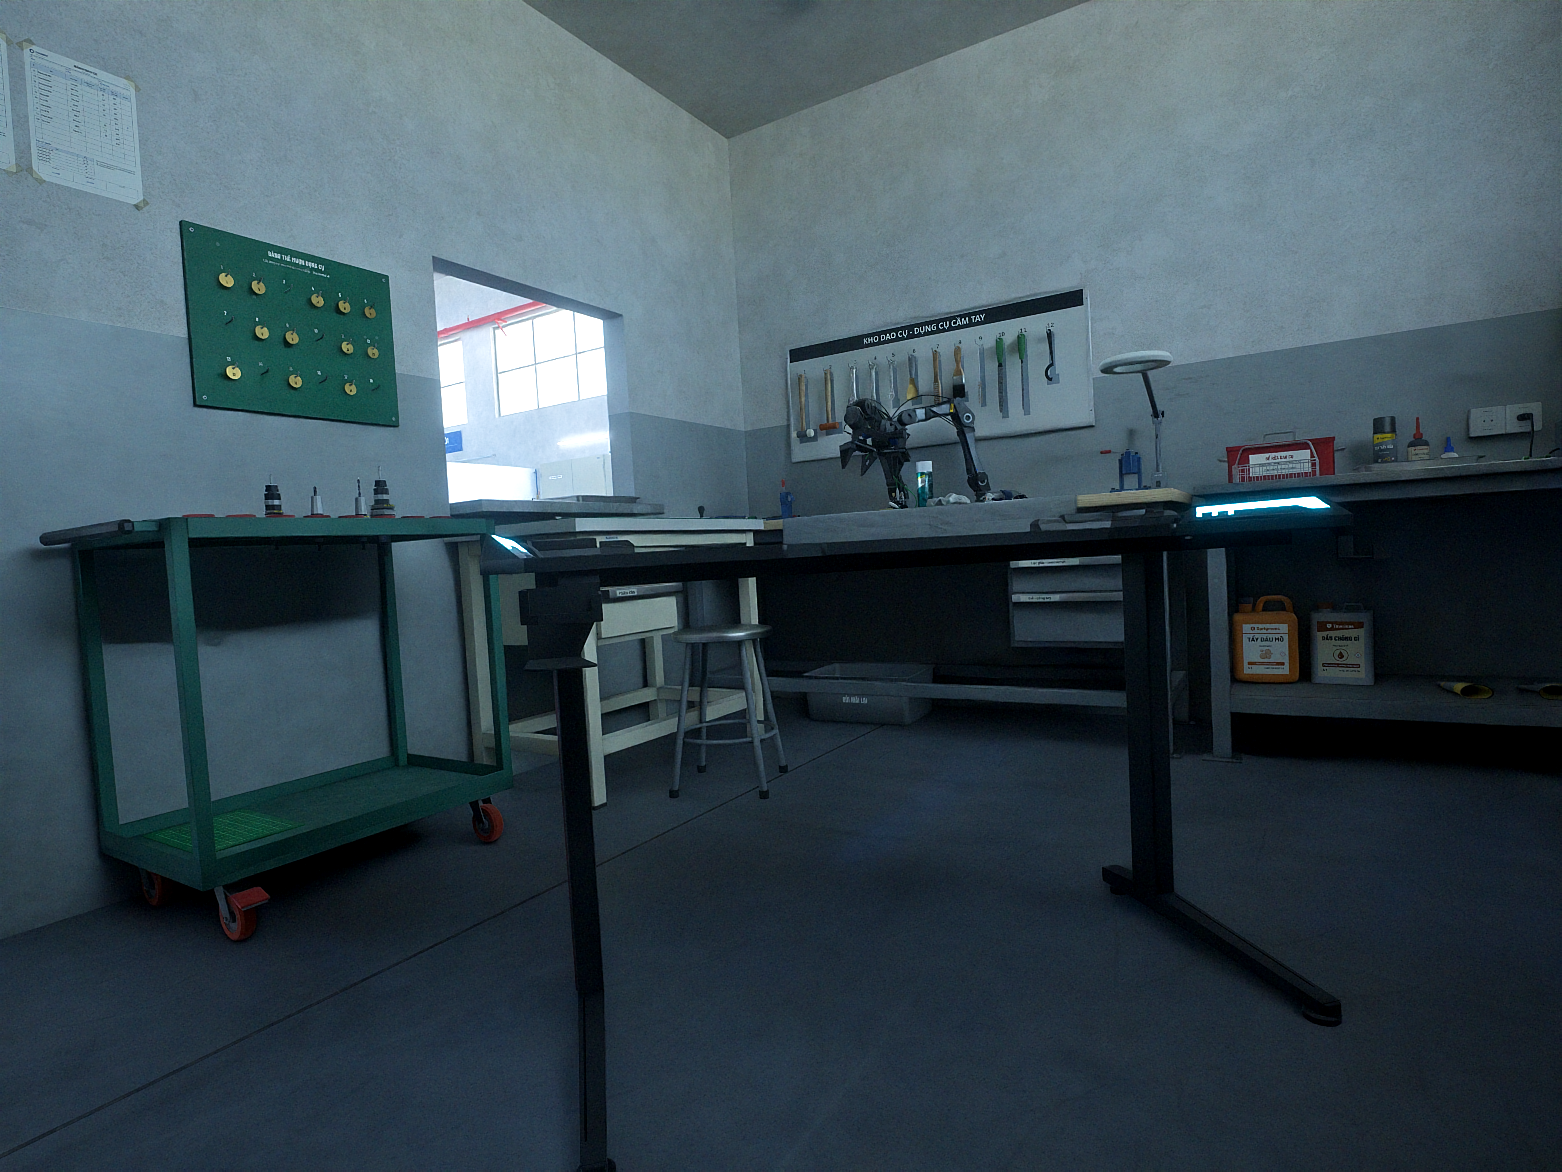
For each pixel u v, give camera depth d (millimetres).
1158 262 3096
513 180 2932
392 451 2512
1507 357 2583
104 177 1900
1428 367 2691
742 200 4055
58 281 1825
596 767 2414
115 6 1923
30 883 1759
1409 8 2648
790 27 3226
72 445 1842
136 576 1941
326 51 2359
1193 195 3019
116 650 1904
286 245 2254
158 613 1978
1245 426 2982
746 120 3908
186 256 2029
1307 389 2874
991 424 3459
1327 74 2778
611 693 3294
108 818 1837
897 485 3599
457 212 2729
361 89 2448
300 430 2277
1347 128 2760
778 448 4042
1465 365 2640
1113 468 3232
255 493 2173
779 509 4063
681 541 2777
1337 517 1117
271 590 2202
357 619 2405
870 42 3352
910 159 3584
